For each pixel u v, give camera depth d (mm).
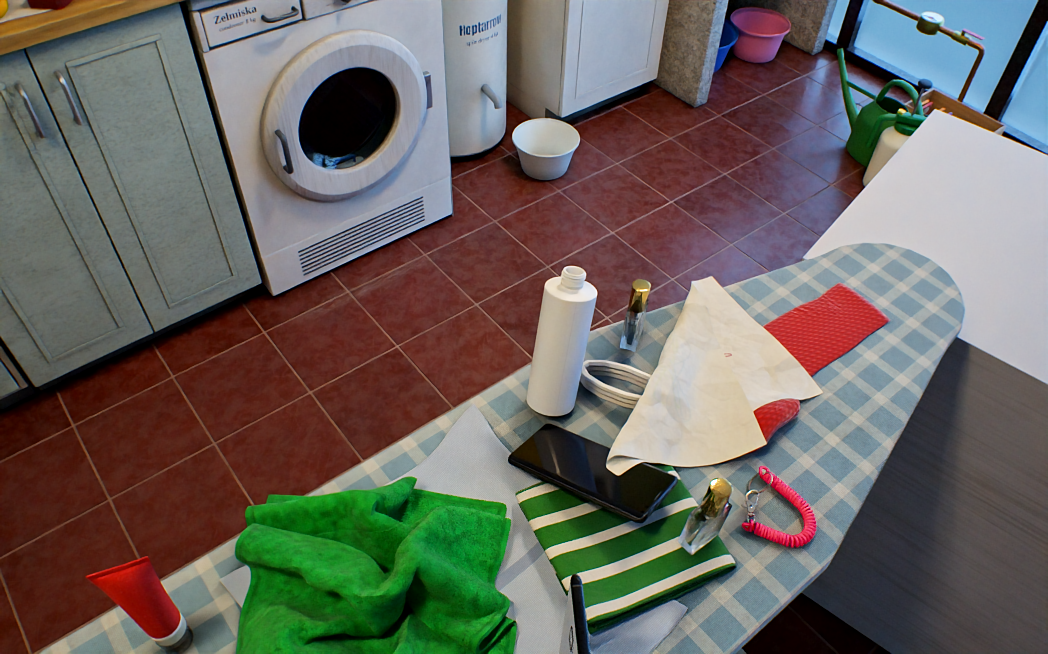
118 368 1984
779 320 951
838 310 964
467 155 2586
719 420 841
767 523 769
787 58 3178
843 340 931
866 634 1581
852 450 830
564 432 817
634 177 2594
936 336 947
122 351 2014
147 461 1804
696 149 2716
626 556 728
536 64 2636
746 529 759
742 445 811
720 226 2442
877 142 2603
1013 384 1041
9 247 1587
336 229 2150
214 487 1766
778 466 814
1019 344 1052
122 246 1758
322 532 726
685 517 757
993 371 1050
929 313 973
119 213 1704
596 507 762
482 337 2099
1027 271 1153
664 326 942
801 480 804
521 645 681
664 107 2888
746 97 2959
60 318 1764
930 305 982
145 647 665
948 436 1163
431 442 820
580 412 852
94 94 1515
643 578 713
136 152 1645
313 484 1781
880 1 2898
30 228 1593
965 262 1161
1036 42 2587
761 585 725
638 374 856
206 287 1981
